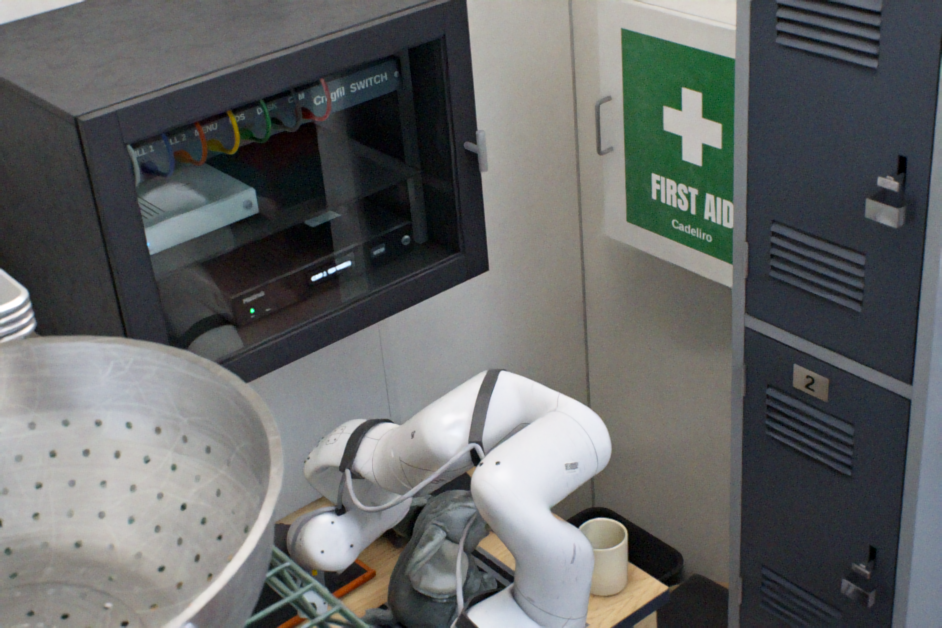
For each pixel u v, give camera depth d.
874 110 1.569
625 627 2.159
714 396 2.572
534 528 1.416
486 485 1.425
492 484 1.422
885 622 1.869
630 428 2.814
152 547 0.762
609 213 2.405
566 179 2.621
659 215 2.305
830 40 1.578
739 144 1.752
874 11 1.525
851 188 1.637
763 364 1.868
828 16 1.575
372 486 1.737
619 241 2.620
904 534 1.780
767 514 1.977
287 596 0.810
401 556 2.140
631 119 2.271
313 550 1.707
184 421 0.766
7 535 0.780
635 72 2.222
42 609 0.739
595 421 1.493
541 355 2.744
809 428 1.846
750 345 1.874
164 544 0.759
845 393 1.769
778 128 1.691
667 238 2.311
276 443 0.671
